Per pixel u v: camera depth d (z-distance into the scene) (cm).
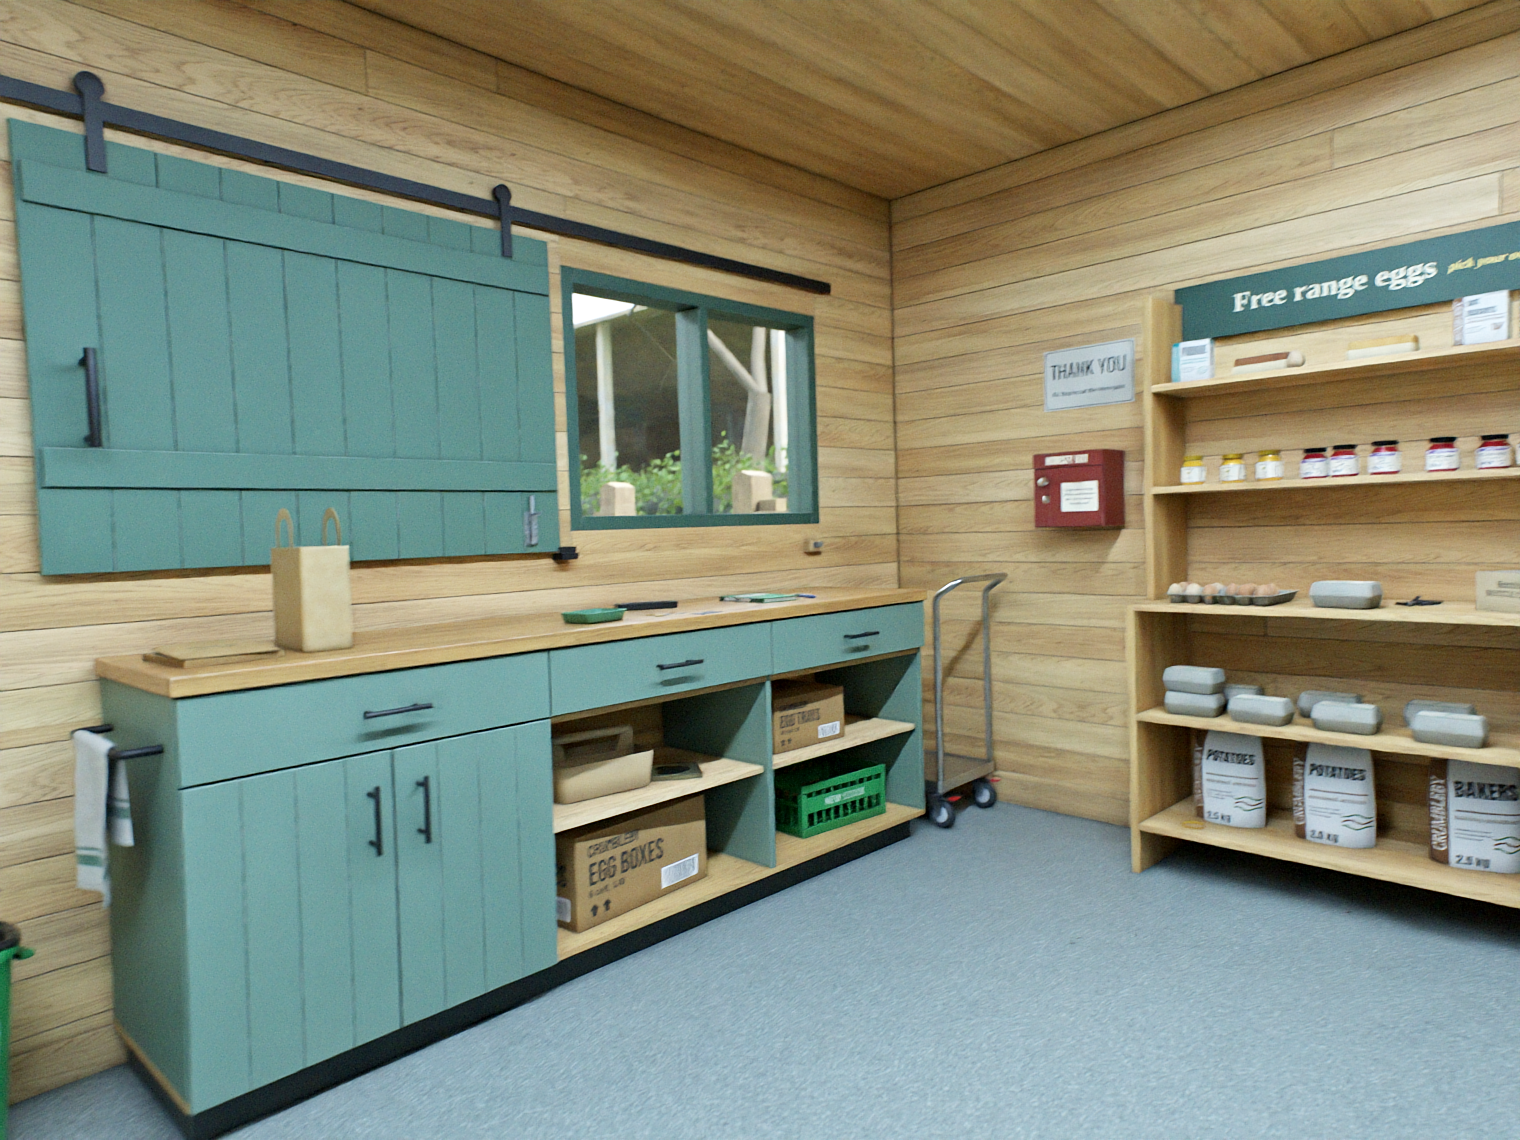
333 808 196.3
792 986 238.1
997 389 381.4
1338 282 296.4
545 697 231.1
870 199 403.4
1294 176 307.2
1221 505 326.0
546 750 231.3
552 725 291.0
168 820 182.5
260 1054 187.4
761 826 291.5
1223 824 303.2
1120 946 255.5
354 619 252.0
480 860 219.3
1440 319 283.3
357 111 252.8
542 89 291.7
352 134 251.8
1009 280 375.7
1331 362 277.0
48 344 204.6
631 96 307.1
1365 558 298.4
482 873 219.8
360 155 253.3
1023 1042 210.4
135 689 193.9
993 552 385.9
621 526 312.7
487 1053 212.9
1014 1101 189.6
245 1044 185.5
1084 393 356.6
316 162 242.7
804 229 374.6
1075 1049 207.3
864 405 401.3
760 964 250.4
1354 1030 213.4
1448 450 267.7
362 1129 188.2
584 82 296.9
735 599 309.8
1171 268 333.7
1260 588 285.8
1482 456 267.7
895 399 415.3
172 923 183.1
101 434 205.2
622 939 256.4
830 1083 197.1
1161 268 336.0
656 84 299.4
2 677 202.2
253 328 231.9
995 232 379.0
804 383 378.1
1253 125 314.7
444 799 213.1
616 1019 225.2
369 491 251.3
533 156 289.4
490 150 279.5
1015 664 381.7
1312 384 306.0
